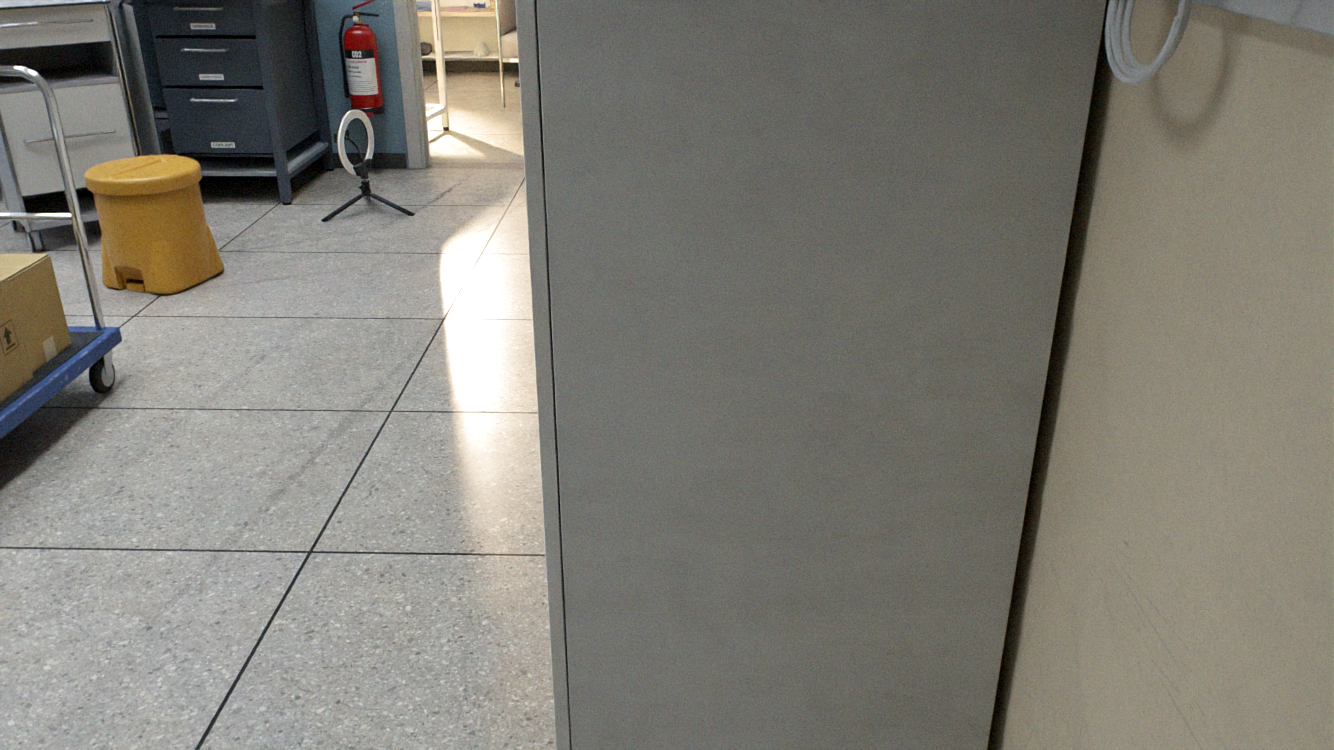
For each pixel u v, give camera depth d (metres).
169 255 3.632
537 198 1.072
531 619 2.061
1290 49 0.713
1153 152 0.923
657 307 1.114
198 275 3.742
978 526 1.213
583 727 1.348
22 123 3.899
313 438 2.728
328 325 3.419
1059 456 1.151
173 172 3.581
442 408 2.883
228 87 5.031
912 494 1.198
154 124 4.202
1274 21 0.704
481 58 7.902
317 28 5.020
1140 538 0.942
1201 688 0.827
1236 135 0.782
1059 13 0.986
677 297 1.109
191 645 1.991
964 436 1.167
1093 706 1.047
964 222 1.069
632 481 1.200
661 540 1.231
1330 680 0.661
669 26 0.999
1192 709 0.841
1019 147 1.037
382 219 4.485
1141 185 0.947
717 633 1.283
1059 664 1.144
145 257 3.617
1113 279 1.008
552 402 1.165
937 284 1.096
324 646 1.988
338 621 2.055
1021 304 1.103
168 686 1.890
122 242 3.598
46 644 1.993
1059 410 1.152
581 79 1.021
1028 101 1.019
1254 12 0.728
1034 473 1.234
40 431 2.762
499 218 4.498
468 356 3.197
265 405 2.899
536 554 2.260
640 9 0.994
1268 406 0.735
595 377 1.149
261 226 4.394
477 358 3.184
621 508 1.215
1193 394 0.845
